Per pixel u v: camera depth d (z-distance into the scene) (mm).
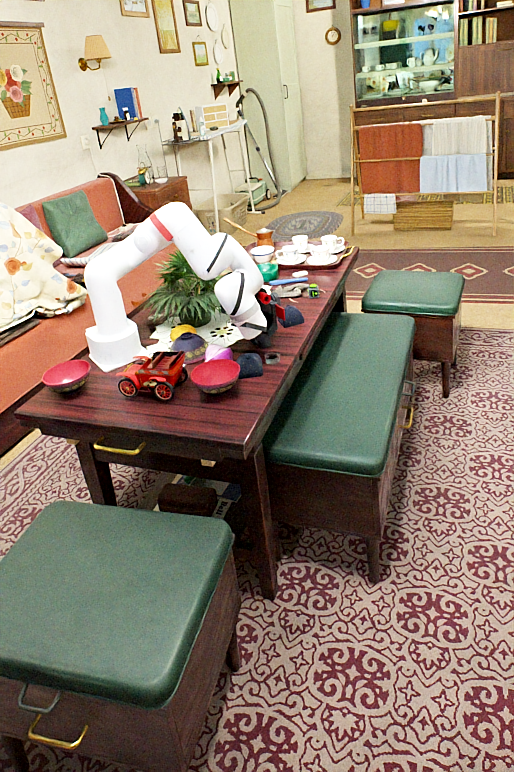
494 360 2382
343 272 1922
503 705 1147
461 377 2289
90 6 3548
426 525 1601
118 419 1235
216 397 1273
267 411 1229
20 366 2151
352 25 5485
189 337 1454
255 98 5735
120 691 872
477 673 1211
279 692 1221
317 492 1374
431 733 1115
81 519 1205
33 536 1176
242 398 1257
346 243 2168
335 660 1272
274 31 5429
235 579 1204
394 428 1556
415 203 4390
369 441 1341
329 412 1461
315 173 6497
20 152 3023
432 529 1586
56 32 3266
